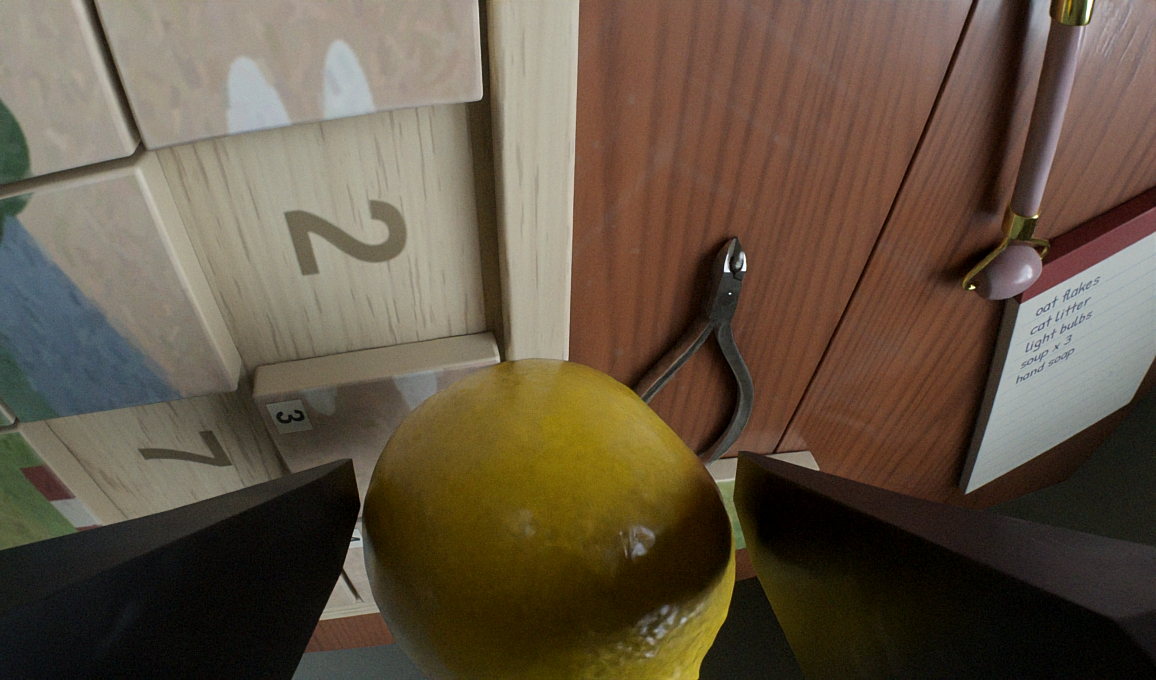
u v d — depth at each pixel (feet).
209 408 0.538
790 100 0.472
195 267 0.425
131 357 0.435
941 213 0.595
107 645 0.165
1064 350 0.815
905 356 0.760
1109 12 0.457
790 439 0.829
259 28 0.307
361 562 0.707
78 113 0.308
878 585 0.216
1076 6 0.400
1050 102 0.471
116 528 0.210
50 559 0.172
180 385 0.465
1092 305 0.749
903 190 0.563
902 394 0.824
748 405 0.711
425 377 0.520
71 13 0.271
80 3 0.271
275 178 0.408
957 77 0.483
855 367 0.748
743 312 0.631
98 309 0.399
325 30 0.318
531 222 0.451
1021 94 0.508
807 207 0.553
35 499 0.517
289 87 0.335
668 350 0.645
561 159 0.420
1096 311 0.764
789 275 0.609
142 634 0.181
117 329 0.415
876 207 0.571
